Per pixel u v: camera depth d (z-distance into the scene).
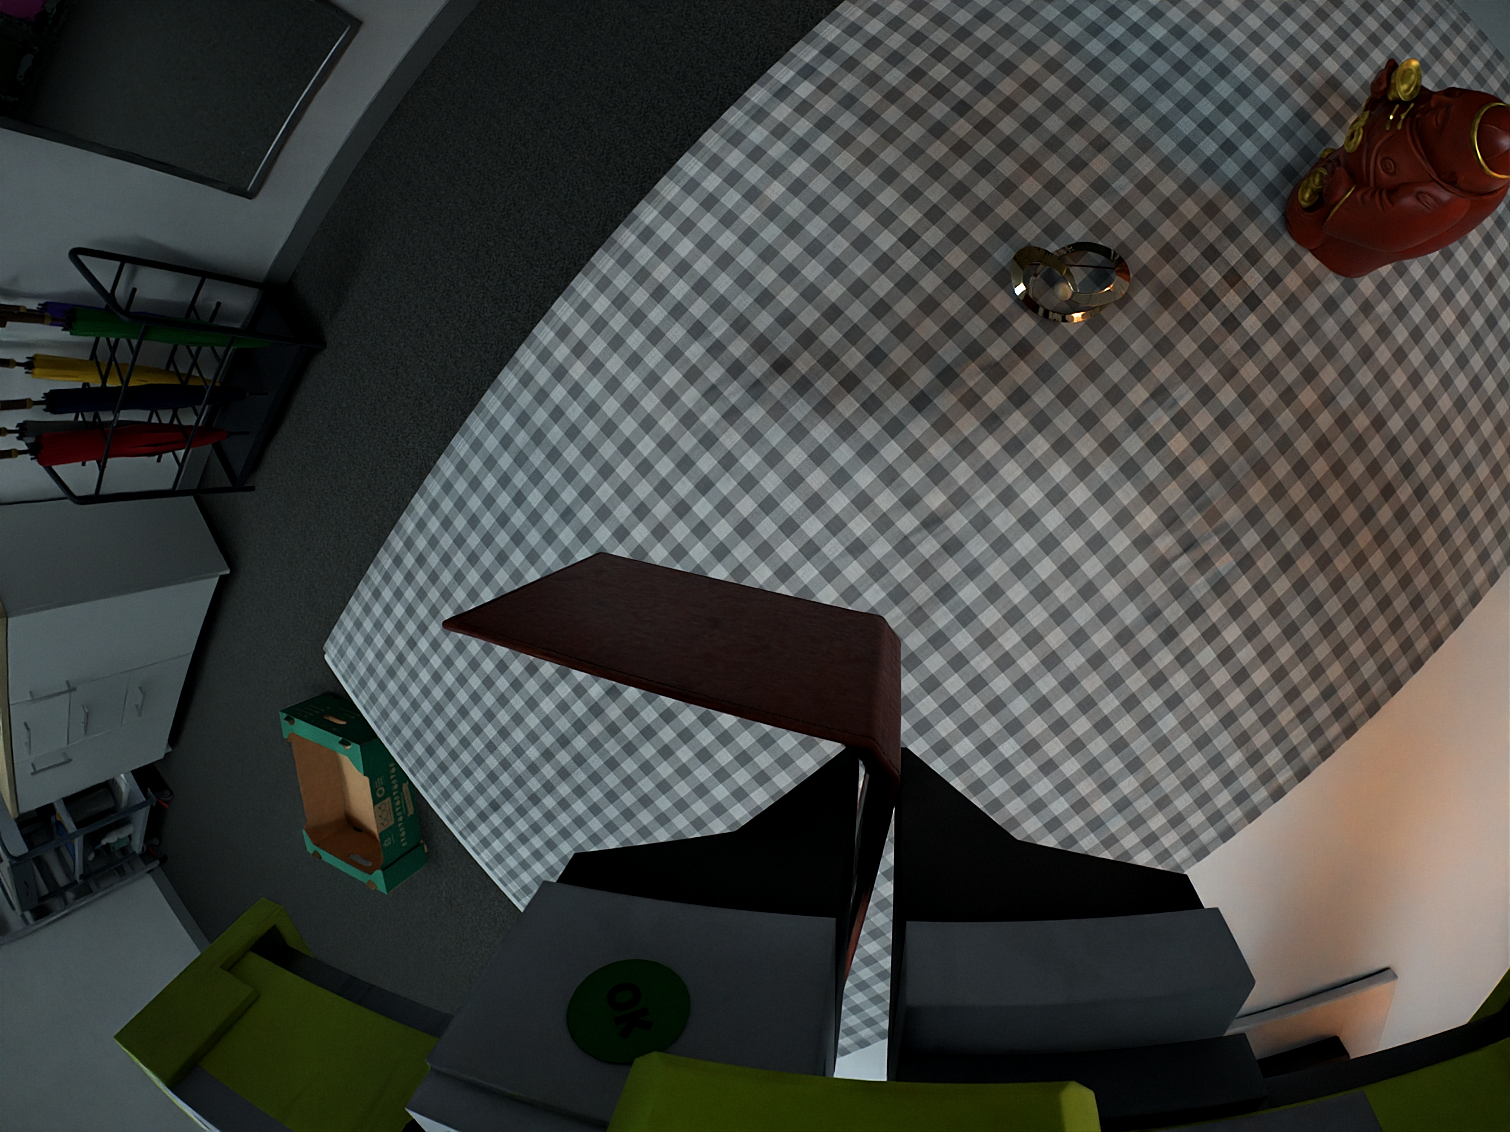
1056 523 0.228
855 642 0.133
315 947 1.994
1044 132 0.204
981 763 0.250
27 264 0.803
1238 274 0.190
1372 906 0.198
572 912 0.065
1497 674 0.169
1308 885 0.209
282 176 1.225
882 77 0.218
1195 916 0.051
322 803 1.623
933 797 0.094
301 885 1.923
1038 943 0.054
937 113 0.215
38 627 1.086
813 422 0.250
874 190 0.228
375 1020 0.057
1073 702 0.235
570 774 0.311
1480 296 0.151
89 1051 1.557
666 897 0.070
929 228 0.225
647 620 0.126
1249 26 0.165
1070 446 0.222
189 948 2.342
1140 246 0.201
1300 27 0.156
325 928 1.929
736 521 0.265
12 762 1.229
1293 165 0.173
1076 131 0.200
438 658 0.327
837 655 0.124
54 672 1.221
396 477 1.443
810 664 0.117
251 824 1.971
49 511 1.218
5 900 1.654
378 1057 0.052
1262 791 0.213
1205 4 0.169
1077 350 0.216
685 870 0.074
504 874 0.340
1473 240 0.147
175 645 1.668
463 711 0.327
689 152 0.247
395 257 1.361
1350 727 0.197
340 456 1.498
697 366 0.260
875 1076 0.290
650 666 0.105
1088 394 0.217
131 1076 1.639
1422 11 0.129
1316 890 0.208
